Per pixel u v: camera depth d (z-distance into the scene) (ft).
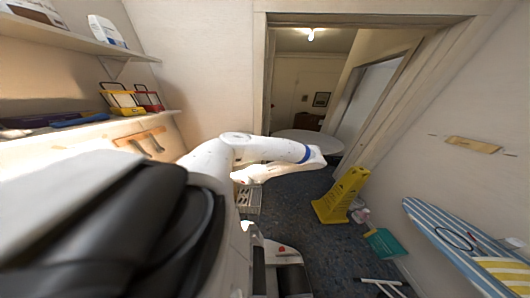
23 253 0.196
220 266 0.465
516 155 1.779
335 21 2.207
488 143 2.005
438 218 2.013
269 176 1.676
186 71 2.682
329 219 4.117
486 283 1.313
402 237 3.118
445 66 2.339
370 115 4.419
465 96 2.300
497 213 1.884
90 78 1.806
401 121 3.051
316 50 8.831
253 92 2.869
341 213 4.050
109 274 0.206
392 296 2.474
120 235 0.239
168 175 0.416
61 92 1.570
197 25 2.217
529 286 1.236
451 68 2.381
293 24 2.302
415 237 2.856
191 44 2.389
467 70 2.303
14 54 1.268
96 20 1.461
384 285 2.832
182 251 0.319
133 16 2.193
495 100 1.986
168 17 2.175
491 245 1.662
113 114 2.048
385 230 3.395
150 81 2.684
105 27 1.522
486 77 2.090
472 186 2.133
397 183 3.349
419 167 2.897
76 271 0.190
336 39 7.003
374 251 3.429
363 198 4.449
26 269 0.182
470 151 2.187
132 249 0.238
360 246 3.554
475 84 2.198
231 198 0.711
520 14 1.843
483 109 2.091
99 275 0.198
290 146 1.073
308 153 1.143
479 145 2.064
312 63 9.648
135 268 0.260
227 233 0.594
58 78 1.539
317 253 3.362
